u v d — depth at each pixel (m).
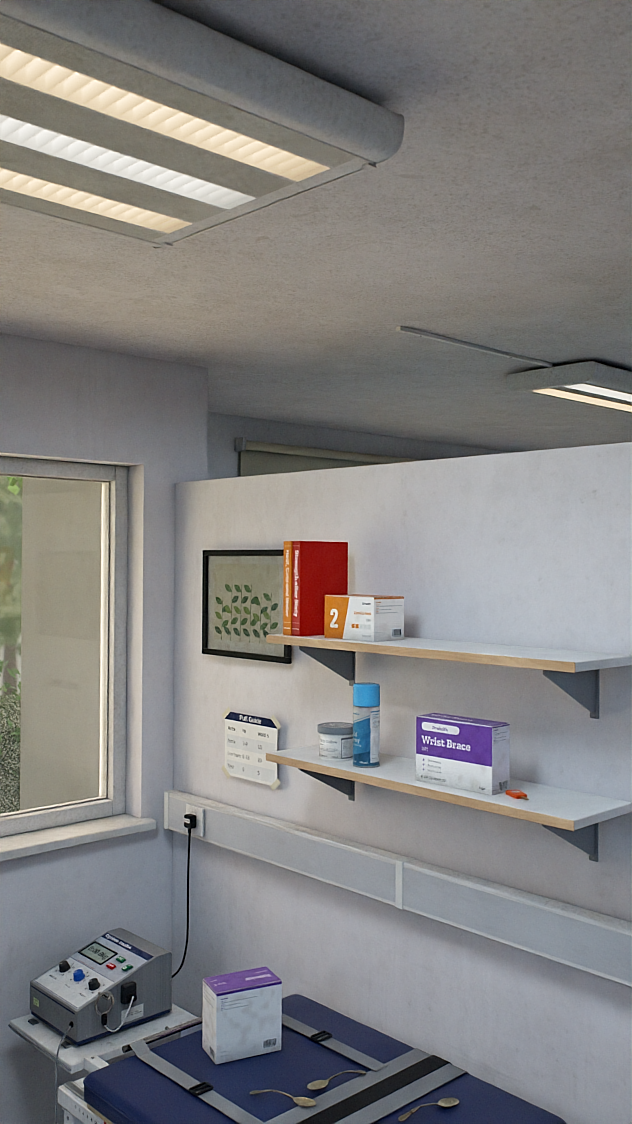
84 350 3.054
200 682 3.174
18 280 2.331
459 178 1.693
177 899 3.256
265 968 2.460
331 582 2.586
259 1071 2.291
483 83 1.357
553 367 3.240
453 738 2.182
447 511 2.452
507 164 1.632
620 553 2.112
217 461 4.404
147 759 3.213
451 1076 2.269
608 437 5.151
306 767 2.457
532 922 2.187
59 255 2.137
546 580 2.245
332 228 1.951
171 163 1.452
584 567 2.175
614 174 1.670
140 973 2.773
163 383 3.251
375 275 2.269
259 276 2.284
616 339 2.899
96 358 3.083
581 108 1.429
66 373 3.013
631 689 2.092
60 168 1.473
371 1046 2.413
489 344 2.978
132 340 2.959
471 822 2.392
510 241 2.022
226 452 4.438
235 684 3.046
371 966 2.626
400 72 1.328
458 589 2.426
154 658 3.230
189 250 2.096
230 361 3.259
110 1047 2.657
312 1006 2.627
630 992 2.089
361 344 2.990
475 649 2.173
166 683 3.262
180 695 3.252
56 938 2.996
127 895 3.164
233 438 4.465
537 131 1.506
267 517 2.943
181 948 3.238
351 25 1.212
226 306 2.555
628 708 2.097
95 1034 2.678
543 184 1.717
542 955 2.169
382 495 2.610
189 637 3.218
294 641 2.492
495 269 2.216
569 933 2.119
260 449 4.506
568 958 2.121
